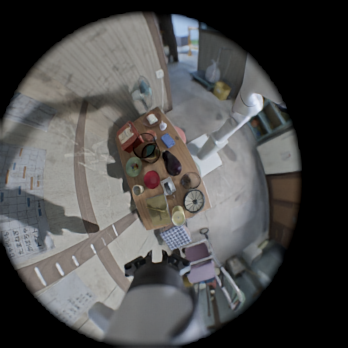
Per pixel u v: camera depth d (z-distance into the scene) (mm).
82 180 287
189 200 440
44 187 119
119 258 269
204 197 386
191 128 902
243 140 548
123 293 149
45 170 131
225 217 693
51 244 79
